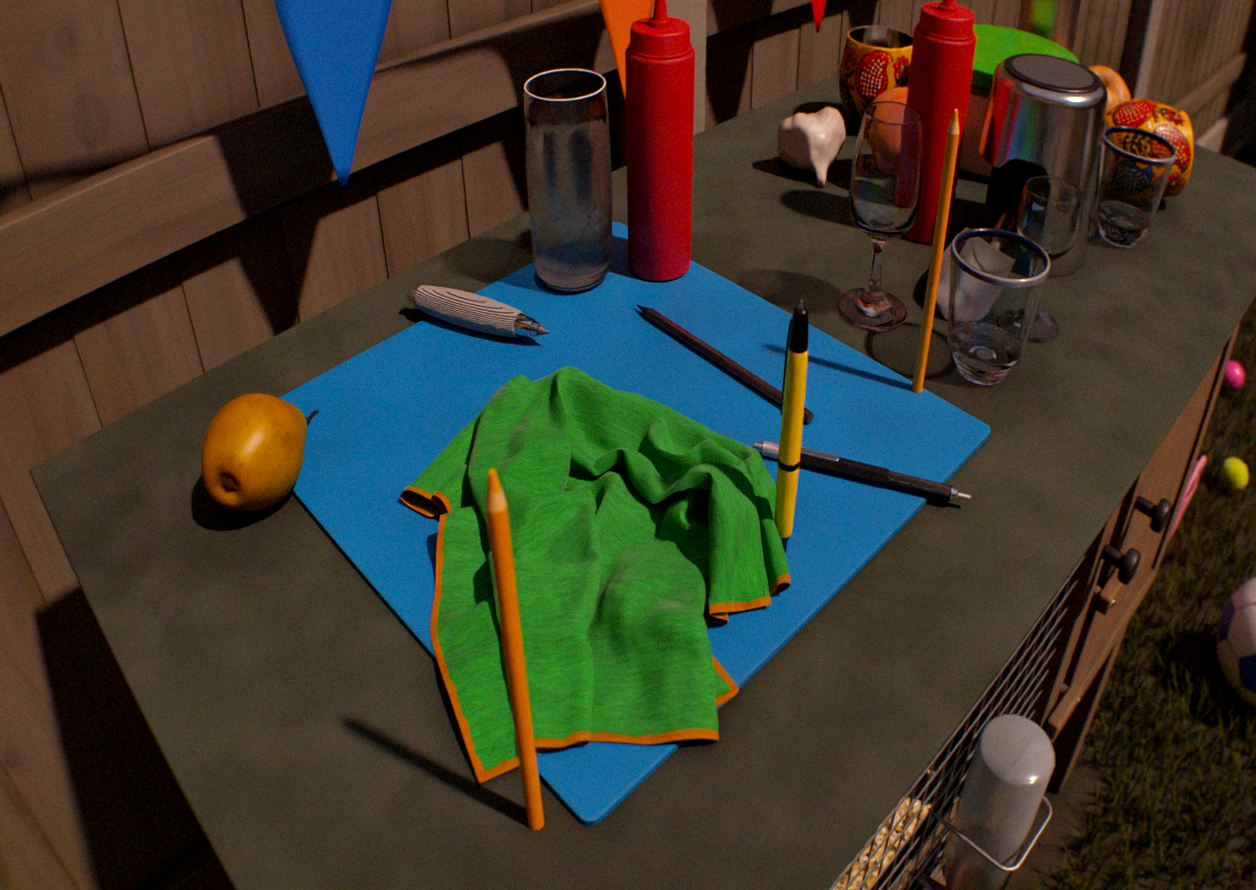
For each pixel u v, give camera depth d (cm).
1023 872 136.7
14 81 60.6
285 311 85.2
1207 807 142.1
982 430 62.4
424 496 56.6
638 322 72.4
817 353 69.1
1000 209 87.3
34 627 76.7
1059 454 61.1
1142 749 151.3
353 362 69.2
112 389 75.1
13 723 77.8
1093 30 199.7
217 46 71.2
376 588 52.8
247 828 42.1
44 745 81.0
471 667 48.0
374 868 40.8
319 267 86.0
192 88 71.0
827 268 78.9
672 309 73.7
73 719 82.7
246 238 79.5
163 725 46.2
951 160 56.7
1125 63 220.4
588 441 59.9
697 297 74.9
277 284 83.5
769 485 57.2
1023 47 91.5
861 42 100.9
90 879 89.8
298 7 64.6
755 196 88.9
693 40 103.2
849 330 72.0
